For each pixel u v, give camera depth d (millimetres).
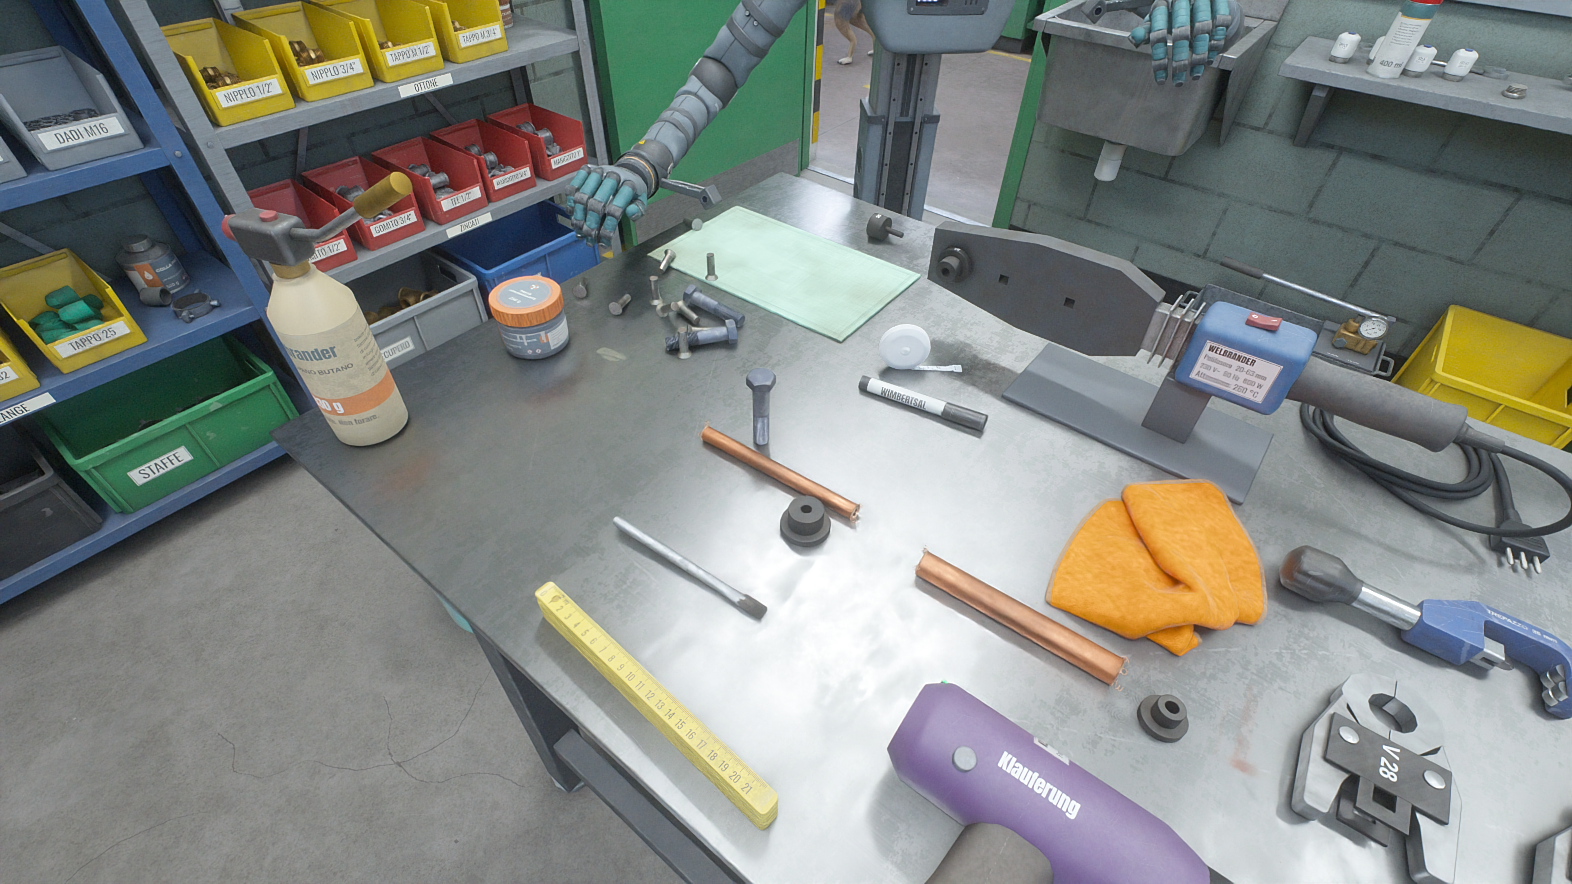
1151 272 2430
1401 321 2066
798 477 644
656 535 612
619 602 563
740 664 527
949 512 637
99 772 1290
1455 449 709
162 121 1294
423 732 1354
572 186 858
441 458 673
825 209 1054
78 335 1356
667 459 678
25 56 1297
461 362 777
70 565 1498
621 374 768
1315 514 644
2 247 1461
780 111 2838
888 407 738
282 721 1363
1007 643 544
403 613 1537
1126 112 1878
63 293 1436
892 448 694
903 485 660
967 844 400
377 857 1201
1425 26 1540
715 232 990
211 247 1743
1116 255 2476
